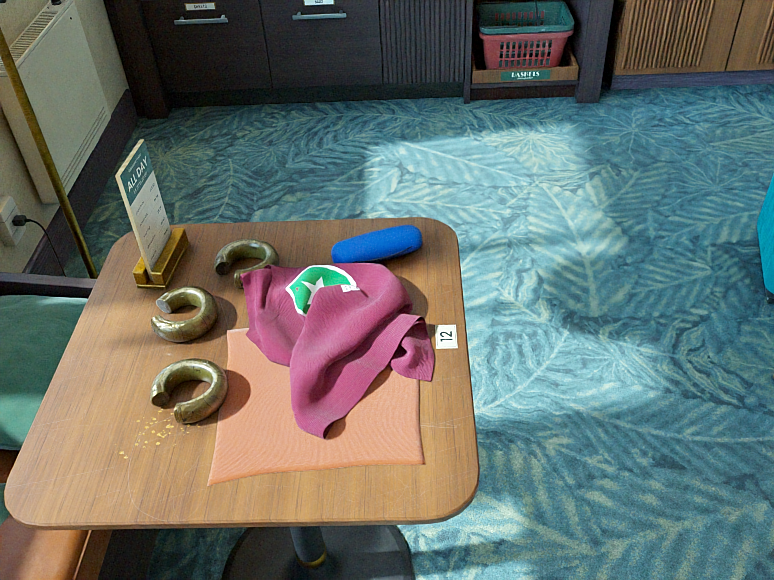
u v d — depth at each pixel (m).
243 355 1.148
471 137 3.007
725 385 2.013
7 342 1.432
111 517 0.951
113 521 0.947
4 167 2.194
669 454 1.860
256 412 1.065
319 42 3.040
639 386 2.024
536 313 2.249
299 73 3.129
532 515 1.753
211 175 2.889
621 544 1.690
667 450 1.869
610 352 2.119
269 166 2.917
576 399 2.001
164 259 1.273
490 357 2.126
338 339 1.118
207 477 0.989
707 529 1.707
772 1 2.907
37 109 2.215
